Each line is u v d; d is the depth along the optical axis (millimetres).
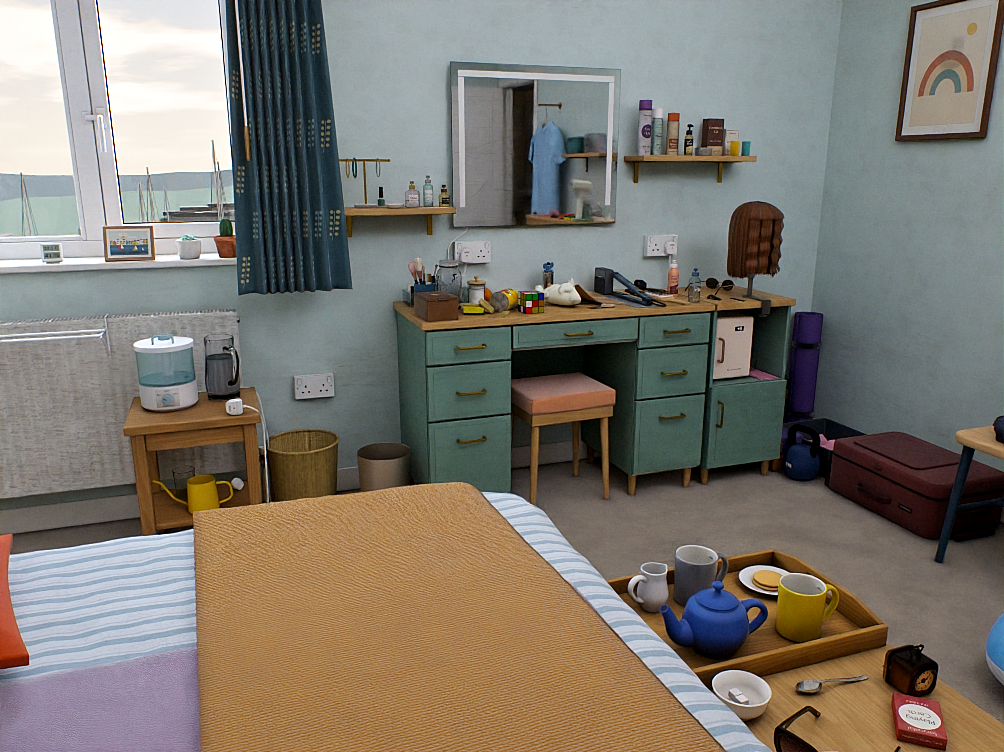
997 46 2751
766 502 3077
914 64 3084
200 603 1175
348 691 970
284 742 883
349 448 3160
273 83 2625
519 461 3425
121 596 1237
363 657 1036
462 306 2953
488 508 1519
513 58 3004
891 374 3342
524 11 2975
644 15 3137
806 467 3235
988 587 2454
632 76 3182
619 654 1049
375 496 1560
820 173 3598
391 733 896
